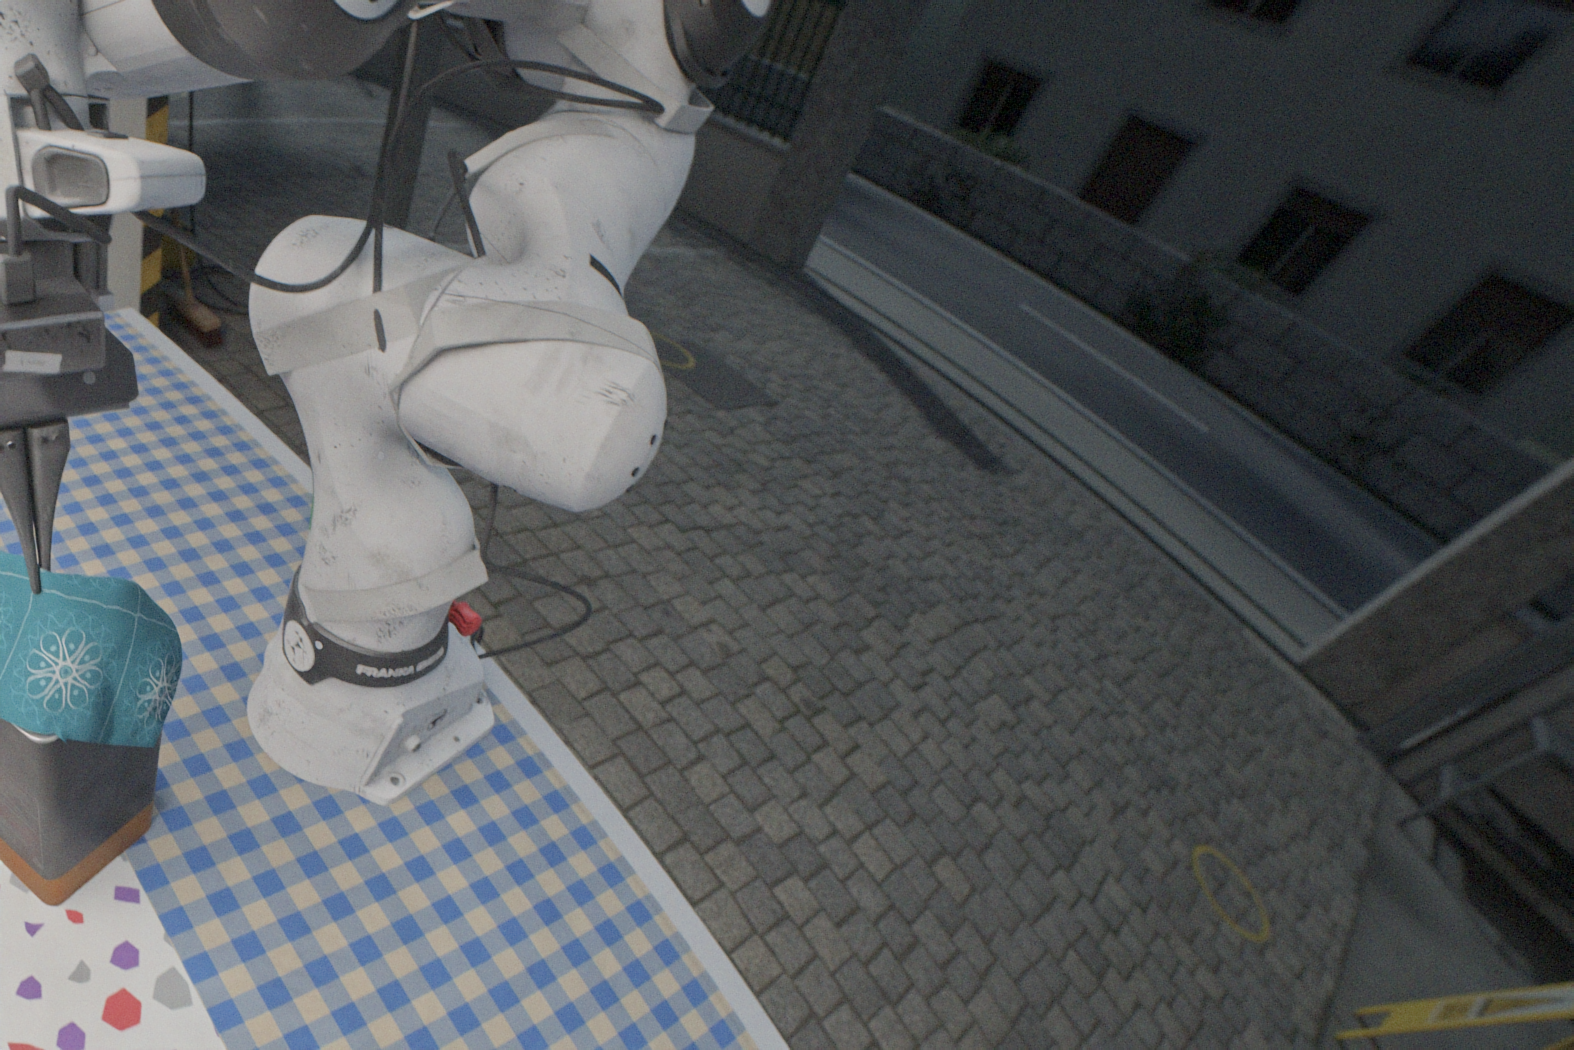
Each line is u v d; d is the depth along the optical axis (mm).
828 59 2940
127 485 881
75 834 540
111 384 357
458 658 614
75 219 266
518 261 372
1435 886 1235
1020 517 2359
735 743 1657
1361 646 1647
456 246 3364
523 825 629
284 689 631
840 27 2784
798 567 2040
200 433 941
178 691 712
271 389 2478
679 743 1657
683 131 370
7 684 441
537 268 358
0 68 248
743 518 2167
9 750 477
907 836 1496
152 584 789
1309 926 1226
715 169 3990
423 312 375
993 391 3123
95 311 273
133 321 1126
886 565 2080
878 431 2633
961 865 1439
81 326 275
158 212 1993
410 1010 547
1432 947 1120
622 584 1962
